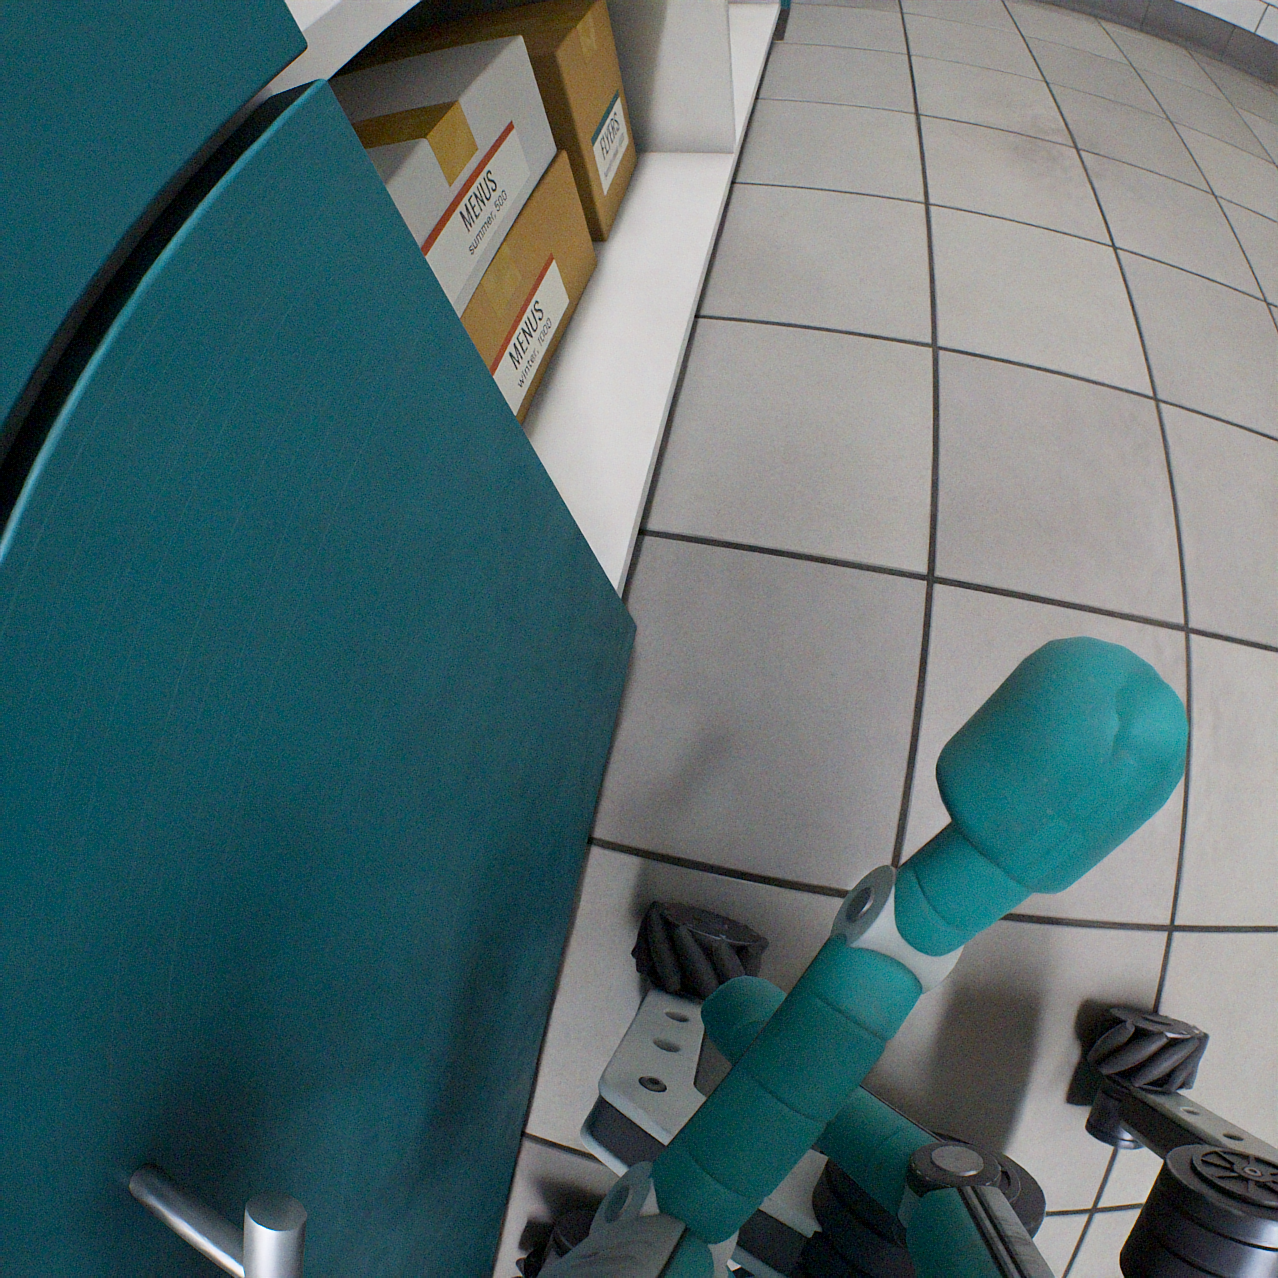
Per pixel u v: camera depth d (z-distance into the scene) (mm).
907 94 808
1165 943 399
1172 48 874
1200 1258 101
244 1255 58
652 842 502
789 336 648
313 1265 115
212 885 98
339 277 108
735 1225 50
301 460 112
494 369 441
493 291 408
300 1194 116
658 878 491
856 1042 58
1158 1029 312
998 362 604
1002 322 621
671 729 531
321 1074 133
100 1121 62
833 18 949
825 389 619
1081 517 535
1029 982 414
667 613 565
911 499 566
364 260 114
